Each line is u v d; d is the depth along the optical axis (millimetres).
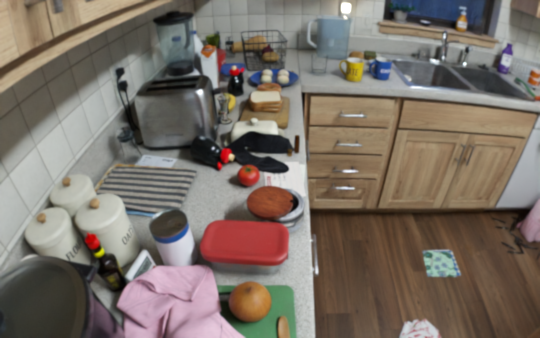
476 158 1603
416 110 1443
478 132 1494
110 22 406
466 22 1670
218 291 563
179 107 872
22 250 525
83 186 615
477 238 1810
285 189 701
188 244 582
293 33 1810
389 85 1398
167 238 539
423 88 1390
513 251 1701
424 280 1594
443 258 1700
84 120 786
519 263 1621
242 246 584
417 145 1575
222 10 1726
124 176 837
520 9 1439
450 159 1619
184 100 862
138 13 491
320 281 1621
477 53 1768
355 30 1776
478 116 1435
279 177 846
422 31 1730
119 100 977
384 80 1445
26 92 546
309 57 1719
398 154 1612
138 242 649
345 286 1592
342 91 1389
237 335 490
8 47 205
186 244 575
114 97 942
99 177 846
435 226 1910
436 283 1572
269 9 1719
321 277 1641
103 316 393
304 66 1587
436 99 1382
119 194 777
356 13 1708
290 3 1692
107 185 807
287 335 494
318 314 1468
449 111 1432
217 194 796
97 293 556
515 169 1649
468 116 1440
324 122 1513
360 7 1683
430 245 1788
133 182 816
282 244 582
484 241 1786
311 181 1750
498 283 1529
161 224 565
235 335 489
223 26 1790
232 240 595
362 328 1397
